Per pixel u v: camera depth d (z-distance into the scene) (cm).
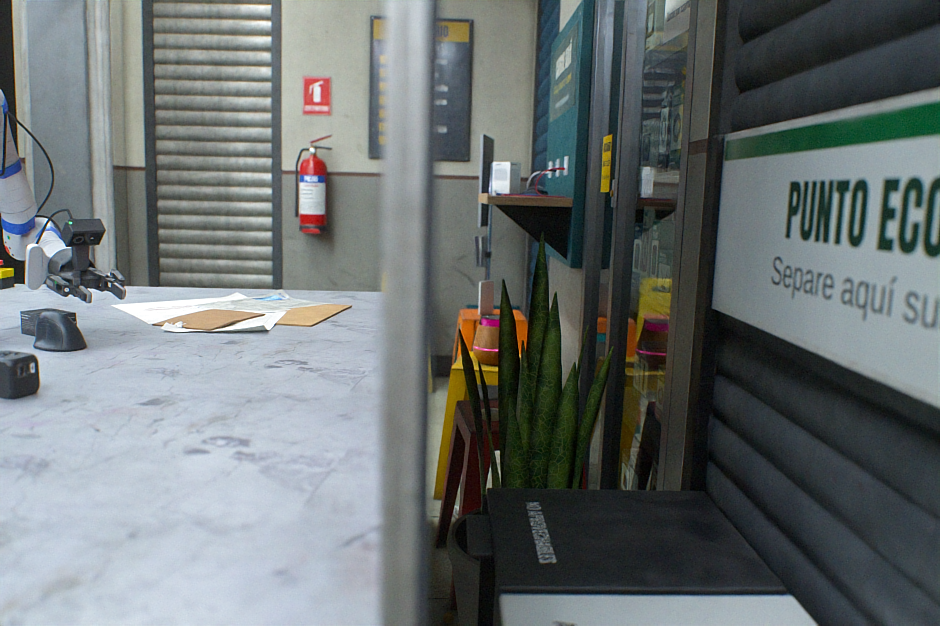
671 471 139.1
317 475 79.3
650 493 115.9
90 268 145.7
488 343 252.7
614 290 194.3
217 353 136.2
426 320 37.2
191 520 67.4
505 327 152.4
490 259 416.8
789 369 97.1
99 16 370.3
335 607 54.0
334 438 91.4
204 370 123.2
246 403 105.0
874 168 70.5
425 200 36.3
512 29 397.8
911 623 68.6
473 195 411.0
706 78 125.0
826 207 79.7
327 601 54.8
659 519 106.4
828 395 86.4
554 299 134.9
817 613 86.3
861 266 72.5
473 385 150.5
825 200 79.9
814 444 90.0
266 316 174.9
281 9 393.2
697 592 87.6
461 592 146.4
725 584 88.5
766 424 102.6
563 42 263.3
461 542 157.1
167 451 84.8
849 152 75.2
